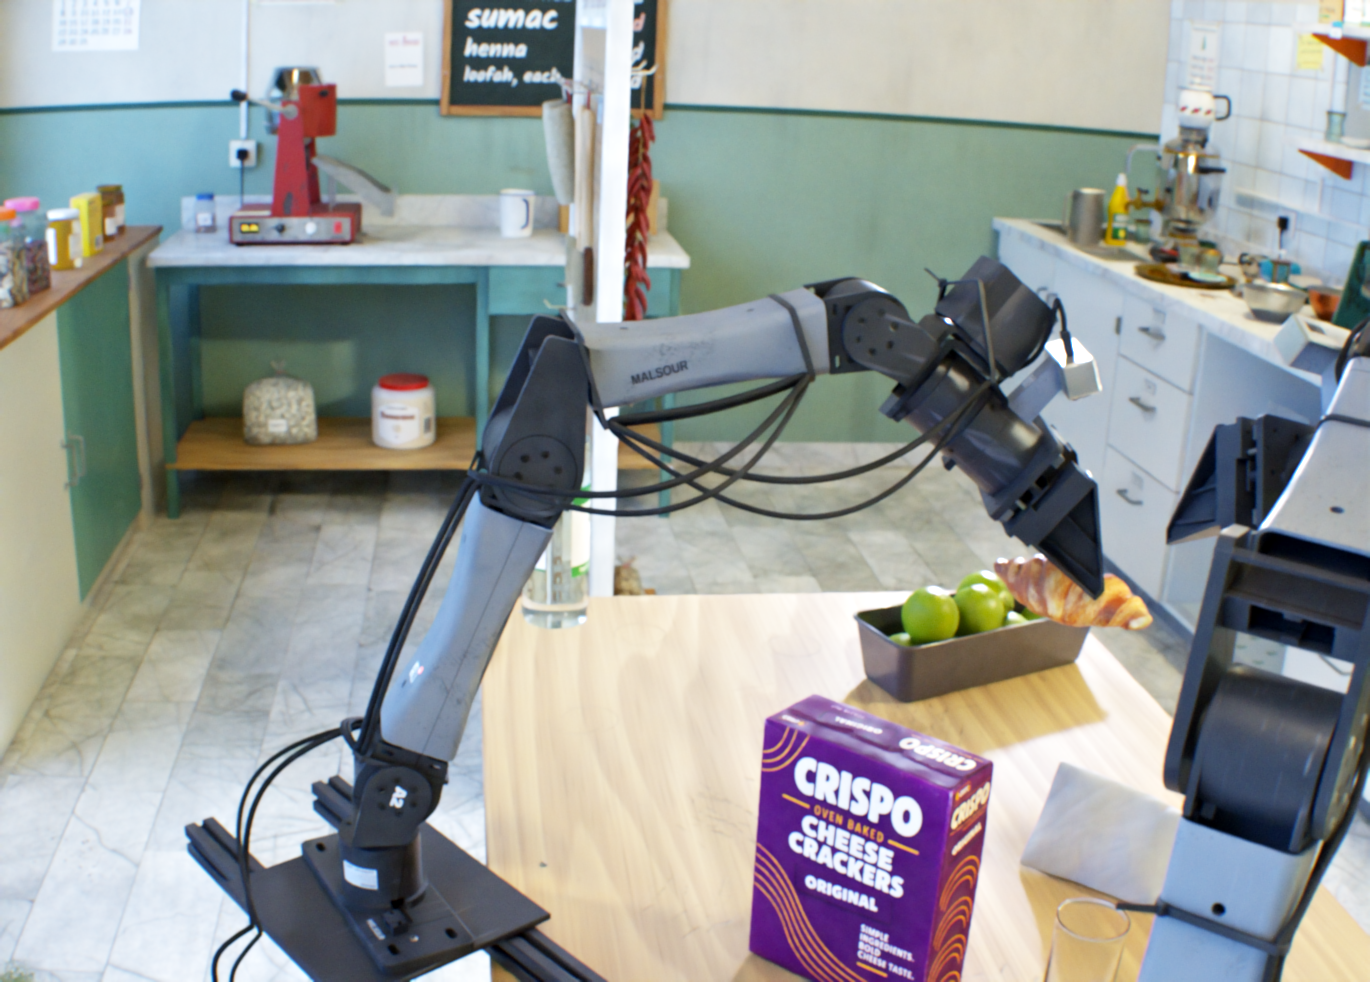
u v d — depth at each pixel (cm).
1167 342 365.4
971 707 153.7
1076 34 469.0
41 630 305.2
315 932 103.7
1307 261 393.6
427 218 457.1
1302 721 56.9
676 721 148.0
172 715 306.2
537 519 98.3
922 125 472.1
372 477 471.1
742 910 116.3
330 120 411.4
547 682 155.1
